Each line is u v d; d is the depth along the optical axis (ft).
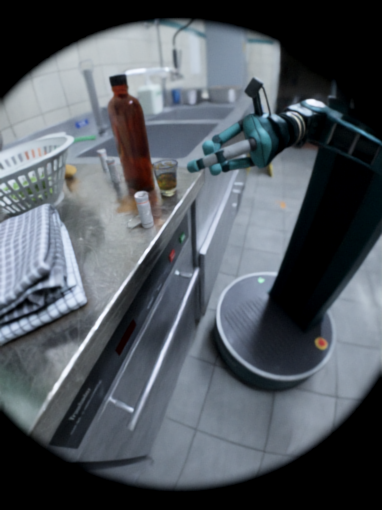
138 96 3.833
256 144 1.015
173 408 2.860
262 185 7.479
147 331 1.450
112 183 1.594
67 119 2.661
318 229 2.017
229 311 3.052
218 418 2.711
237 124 1.138
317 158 1.741
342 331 3.383
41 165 1.094
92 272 0.913
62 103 2.573
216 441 2.501
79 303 0.753
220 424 2.653
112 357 1.048
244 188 7.410
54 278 0.667
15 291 0.604
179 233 1.676
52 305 0.715
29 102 2.134
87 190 1.550
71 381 0.628
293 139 1.060
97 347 0.740
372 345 3.090
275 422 2.576
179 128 3.264
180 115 4.737
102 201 1.392
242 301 3.154
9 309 0.612
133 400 1.439
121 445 1.369
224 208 3.092
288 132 1.026
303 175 7.903
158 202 1.310
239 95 4.701
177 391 3.029
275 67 8.000
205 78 7.671
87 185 1.621
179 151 3.527
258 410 2.723
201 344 3.536
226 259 4.942
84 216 1.272
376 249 4.695
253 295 3.212
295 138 1.055
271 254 4.927
